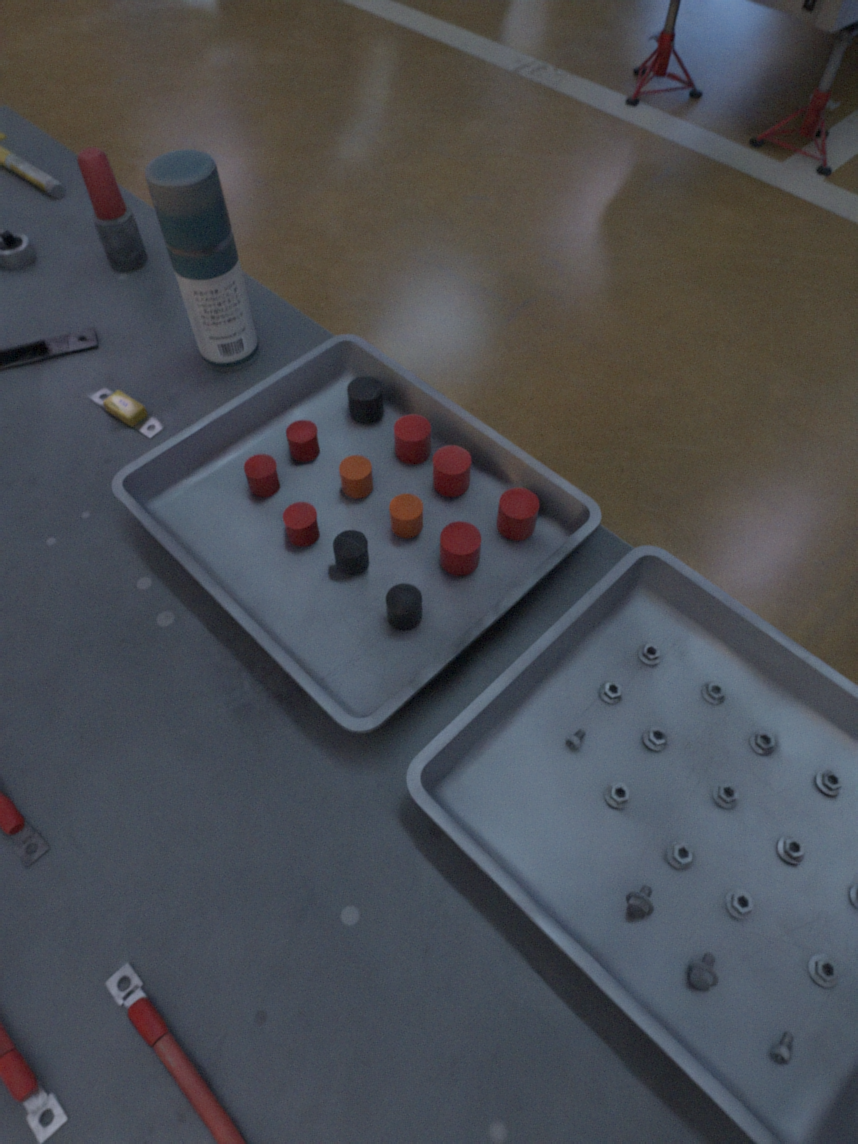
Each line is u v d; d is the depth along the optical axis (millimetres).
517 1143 350
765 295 1848
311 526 522
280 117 2350
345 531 515
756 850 421
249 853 424
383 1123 355
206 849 425
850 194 2096
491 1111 357
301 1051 371
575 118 2336
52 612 512
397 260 1931
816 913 403
